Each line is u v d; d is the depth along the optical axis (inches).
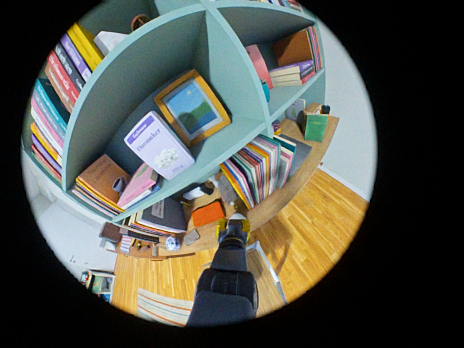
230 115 12.05
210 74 8.61
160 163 7.56
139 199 8.21
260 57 7.99
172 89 8.76
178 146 7.34
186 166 8.39
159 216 12.93
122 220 11.44
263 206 11.25
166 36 3.04
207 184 23.07
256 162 6.56
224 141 8.23
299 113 14.03
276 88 10.03
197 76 8.12
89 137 5.80
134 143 6.18
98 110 4.69
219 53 4.80
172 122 10.13
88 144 6.32
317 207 11.33
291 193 9.26
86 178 6.00
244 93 6.62
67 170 3.85
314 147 9.80
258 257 7.75
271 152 6.06
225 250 2.62
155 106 13.49
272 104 7.63
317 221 8.79
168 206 16.96
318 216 9.43
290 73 6.33
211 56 5.77
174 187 7.65
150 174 8.00
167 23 1.99
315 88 8.80
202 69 8.94
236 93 7.64
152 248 15.84
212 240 11.25
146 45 2.94
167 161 7.64
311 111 9.17
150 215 11.51
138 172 12.06
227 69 5.85
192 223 16.16
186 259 22.63
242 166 7.48
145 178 8.09
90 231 27.10
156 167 7.64
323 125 7.10
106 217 8.89
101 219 27.84
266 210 10.42
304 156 9.69
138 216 11.04
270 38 6.97
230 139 7.89
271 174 7.92
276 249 12.02
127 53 2.59
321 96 8.34
